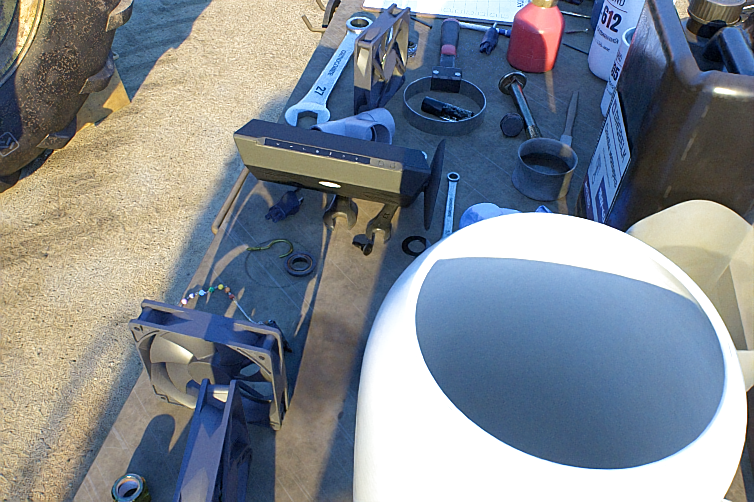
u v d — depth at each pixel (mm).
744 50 524
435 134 901
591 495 258
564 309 435
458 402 533
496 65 1036
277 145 692
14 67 1894
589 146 901
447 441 276
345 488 559
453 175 842
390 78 951
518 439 546
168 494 551
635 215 594
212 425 467
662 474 261
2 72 1883
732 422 281
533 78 1014
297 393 621
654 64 550
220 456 449
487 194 825
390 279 723
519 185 825
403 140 895
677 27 537
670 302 369
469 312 447
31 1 1863
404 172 693
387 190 705
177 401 601
